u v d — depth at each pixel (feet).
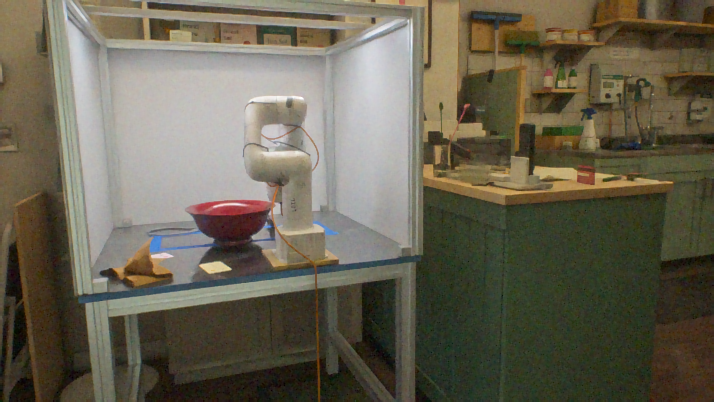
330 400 6.524
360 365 6.046
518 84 9.578
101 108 5.572
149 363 7.628
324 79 6.591
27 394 6.797
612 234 4.822
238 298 4.011
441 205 5.446
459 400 5.404
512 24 11.477
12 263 5.868
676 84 13.309
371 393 5.534
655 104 13.420
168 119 5.998
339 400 6.521
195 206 5.236
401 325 4.613
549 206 4.510
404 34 4.541
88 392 6.677
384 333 7.363
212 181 6.288
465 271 5.111
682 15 12.661
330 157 6.728
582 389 4.987
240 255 4.589
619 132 13.132
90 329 3.645
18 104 6.691
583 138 10.641
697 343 8.081
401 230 4.888
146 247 3.932
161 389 6.876
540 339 4.703
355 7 4.003
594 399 5.065
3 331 5.901
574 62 12.225
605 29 12.239
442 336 5.678
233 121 6.275
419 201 4.447
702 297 10.105
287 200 4.262
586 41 11.754
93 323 3.646
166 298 3.839
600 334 4.962
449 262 5.413
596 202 4.693
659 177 11.005
